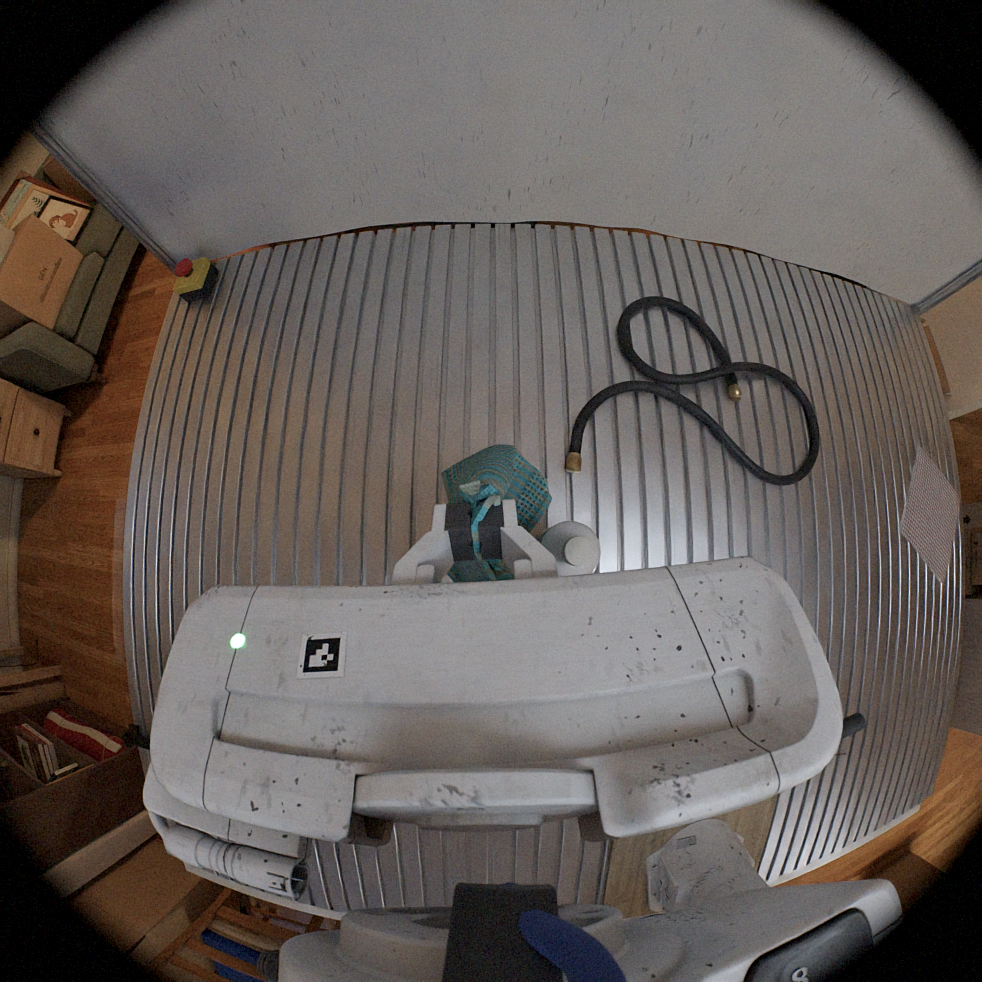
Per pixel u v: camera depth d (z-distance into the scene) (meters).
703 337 0.613
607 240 0.644
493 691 0.091
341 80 0.343
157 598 0.560
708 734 0.076
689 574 0.113
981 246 0.349
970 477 1.381
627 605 0.107
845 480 0.573
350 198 0.577
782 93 0.291
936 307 0.816
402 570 0.131
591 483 0.590
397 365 0.621
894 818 0.451
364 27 0.267
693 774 0.062
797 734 0.066
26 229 0.768
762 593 0.103
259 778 0.071
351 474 0.584
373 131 0.442
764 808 0.480
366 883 0.479
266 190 0.517
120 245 1.351
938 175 0.278
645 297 0.608
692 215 0.582
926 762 0.469
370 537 0.570
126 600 0.555
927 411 0.594
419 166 0.521
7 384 1.005
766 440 0.585
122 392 1.498
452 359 0.609
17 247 0.756
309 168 0.491
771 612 0.098
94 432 1.471
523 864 0.487
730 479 0.576
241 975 0.610
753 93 0.308
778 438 0.585
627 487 0.576
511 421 0.592
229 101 0.324
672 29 0.250
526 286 0.628
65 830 0.583
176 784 0.067
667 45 0.276
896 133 0.255
